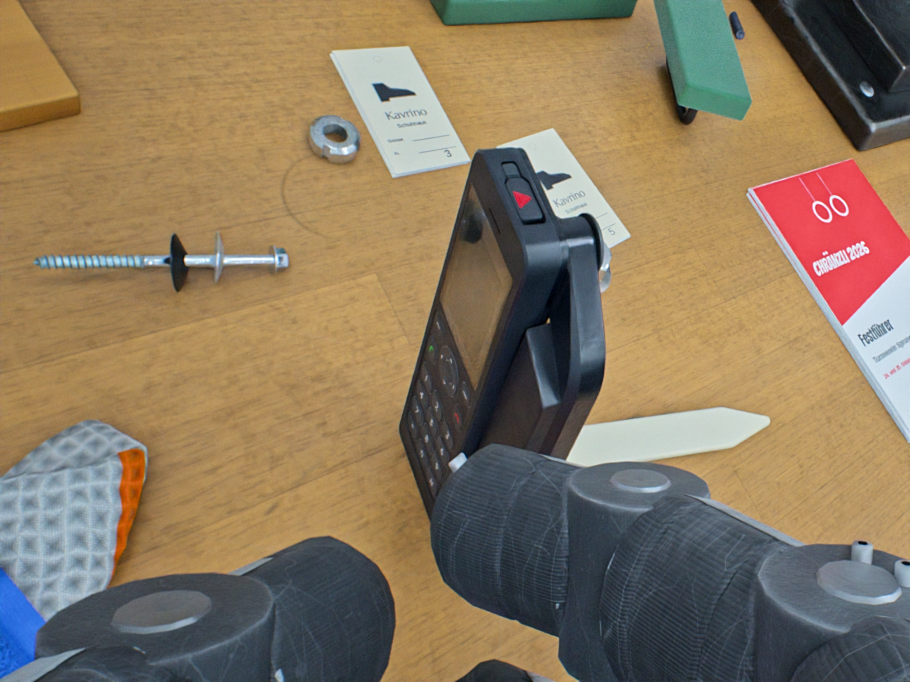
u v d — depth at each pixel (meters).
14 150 0.382
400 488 0.390
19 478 0.300
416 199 0.486
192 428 0.357
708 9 0.659
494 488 0.120
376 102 0.507
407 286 0.451
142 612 0.098
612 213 0.563
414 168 0.495
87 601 0.100
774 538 0.100
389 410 0.408
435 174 0.503
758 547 0.097
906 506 0.559
